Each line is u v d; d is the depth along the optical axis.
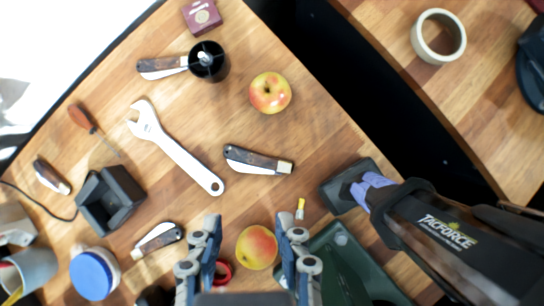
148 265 0.384
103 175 0.359
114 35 0.535
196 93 0.417
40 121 0.539
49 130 0.437
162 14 0.444
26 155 0.435
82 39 0.469
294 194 0.380
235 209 0.385
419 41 0.369
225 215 0.385
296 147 0.390
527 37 0.321
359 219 0.365
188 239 0.156
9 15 0.293
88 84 0.440
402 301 0.314
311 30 0.687
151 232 0.384
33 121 0.517
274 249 0.330
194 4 0.420
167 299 0.355
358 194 0.282
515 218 0.093
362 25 0.408
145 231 0.393
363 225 0.363
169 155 0.398
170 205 0.395
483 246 0.097
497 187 0.355
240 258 0.327
